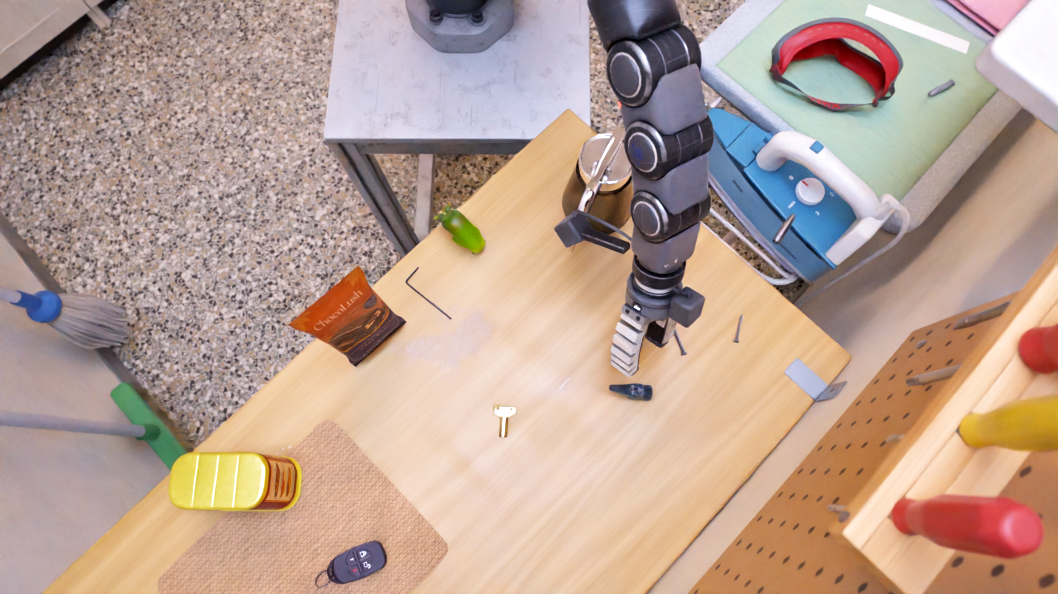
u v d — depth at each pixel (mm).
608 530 685
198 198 1783
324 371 731
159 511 693
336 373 730
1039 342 275
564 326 742
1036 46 398
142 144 1828
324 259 1735
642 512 690
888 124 850
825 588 333
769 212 777
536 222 775
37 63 1902
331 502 691
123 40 1919
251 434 713
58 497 1027
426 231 1605
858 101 859
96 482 1151
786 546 417
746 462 702
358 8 990
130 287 1719
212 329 1687
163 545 684
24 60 1869
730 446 706
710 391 722
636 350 602
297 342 1677
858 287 1061
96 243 1752
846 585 318
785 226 568
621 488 696
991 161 955
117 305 1706
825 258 751
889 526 269
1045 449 233
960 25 890
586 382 726
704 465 701
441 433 712
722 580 463
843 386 686
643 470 701
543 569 676
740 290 752
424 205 1622
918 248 911
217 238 1753
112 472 1222
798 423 718
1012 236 604
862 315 875
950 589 250
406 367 731
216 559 677
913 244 961
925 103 858
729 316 744
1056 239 506
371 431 713
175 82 1879
